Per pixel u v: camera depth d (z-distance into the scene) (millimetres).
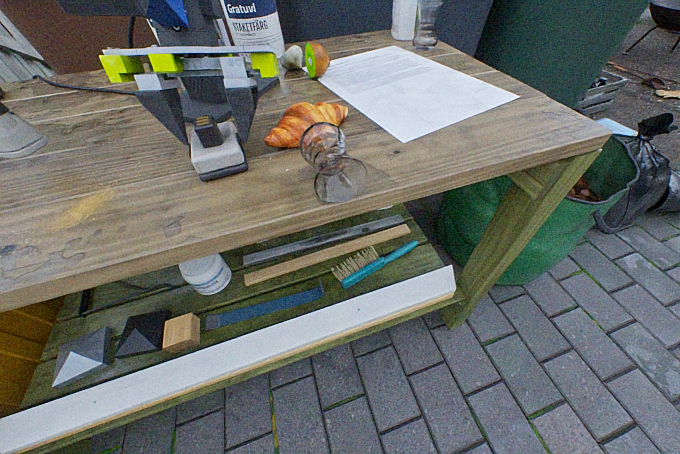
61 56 642
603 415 743
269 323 706
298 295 750
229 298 758
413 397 787
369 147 342
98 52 655
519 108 396
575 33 1060
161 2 198
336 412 770
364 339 901
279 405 786
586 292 983
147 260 248
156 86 266
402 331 914
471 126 367
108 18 617
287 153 340
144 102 272
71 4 143
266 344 629
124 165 335
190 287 785
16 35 1586
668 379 794
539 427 730
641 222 1189
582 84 1299
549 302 963
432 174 302
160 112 280
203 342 680
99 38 637
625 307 942
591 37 1101
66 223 271
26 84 532
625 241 1128
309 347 651
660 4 2396
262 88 454
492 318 931
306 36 810
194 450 724
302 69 533
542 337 885
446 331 907
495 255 575
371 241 855
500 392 786
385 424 747
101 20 616
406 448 711
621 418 737
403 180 297
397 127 370
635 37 2878
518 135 348
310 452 713
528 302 966
